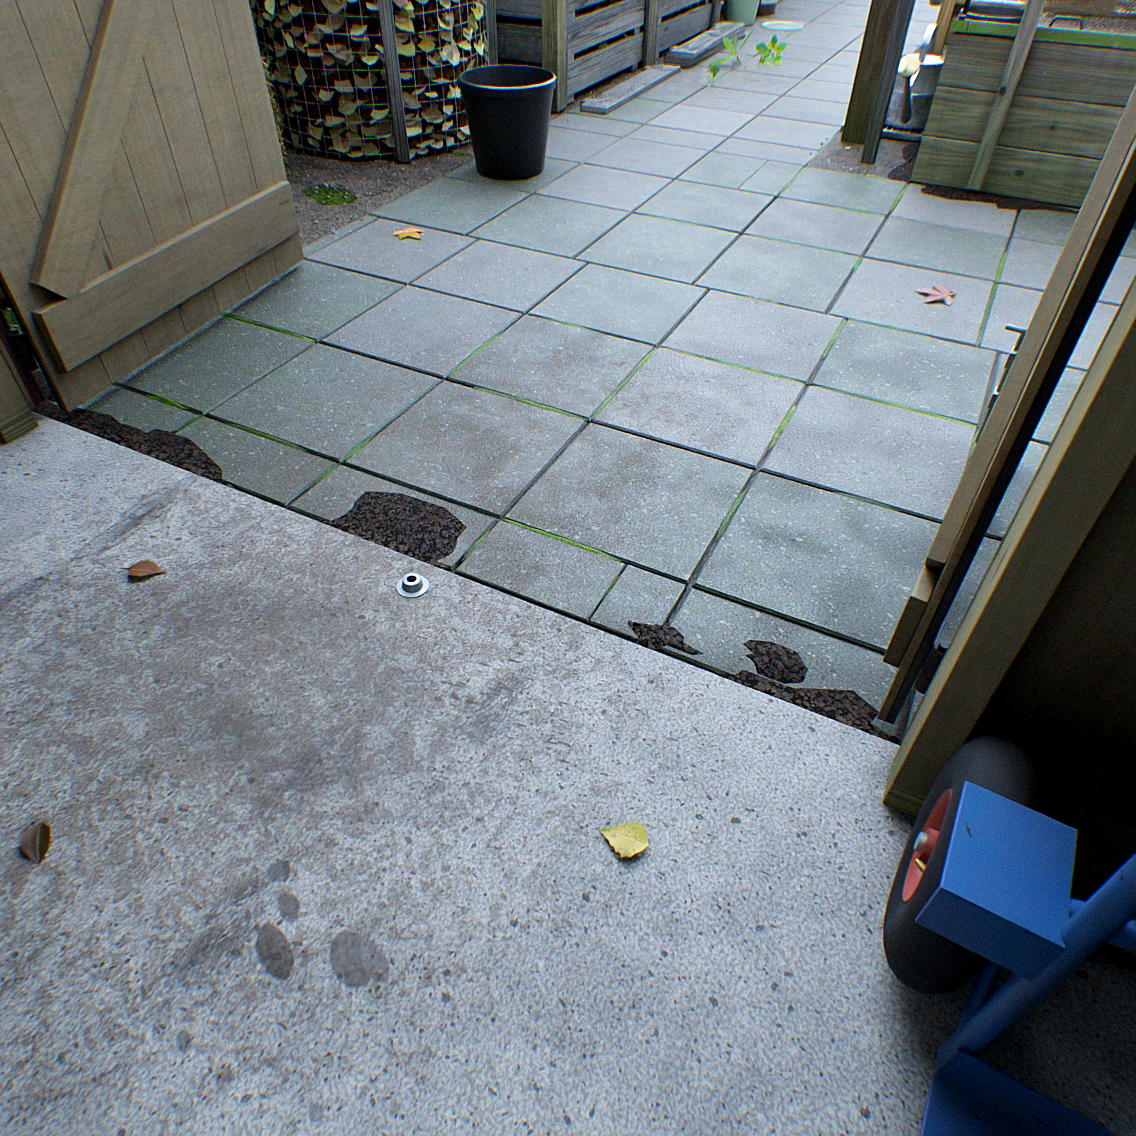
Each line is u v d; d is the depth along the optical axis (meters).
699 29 4.338
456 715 1.083
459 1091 0.765
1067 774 0.918
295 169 2.754
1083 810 0.936
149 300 1.683
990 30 2.355
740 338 1.879
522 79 2.691
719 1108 0.756
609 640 1.183
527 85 2.695
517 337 1.873
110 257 1.595
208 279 1.821
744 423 1.616
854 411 1.652
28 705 1.090
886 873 0.925
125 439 1.557
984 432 0.923
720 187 2.636
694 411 1.647
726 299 2.029
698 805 0.987
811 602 1.250
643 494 1.447
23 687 1.112
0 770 1.016
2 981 0.834
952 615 1.232
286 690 1.112
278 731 1.062
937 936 0.696
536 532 1.370
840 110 3.337
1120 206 0.616
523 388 1.708
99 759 1.029
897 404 1.668
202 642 1.175
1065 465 0.639
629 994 0.829
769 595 1.261
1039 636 0.825
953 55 2.432
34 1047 0.790
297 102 2.762
